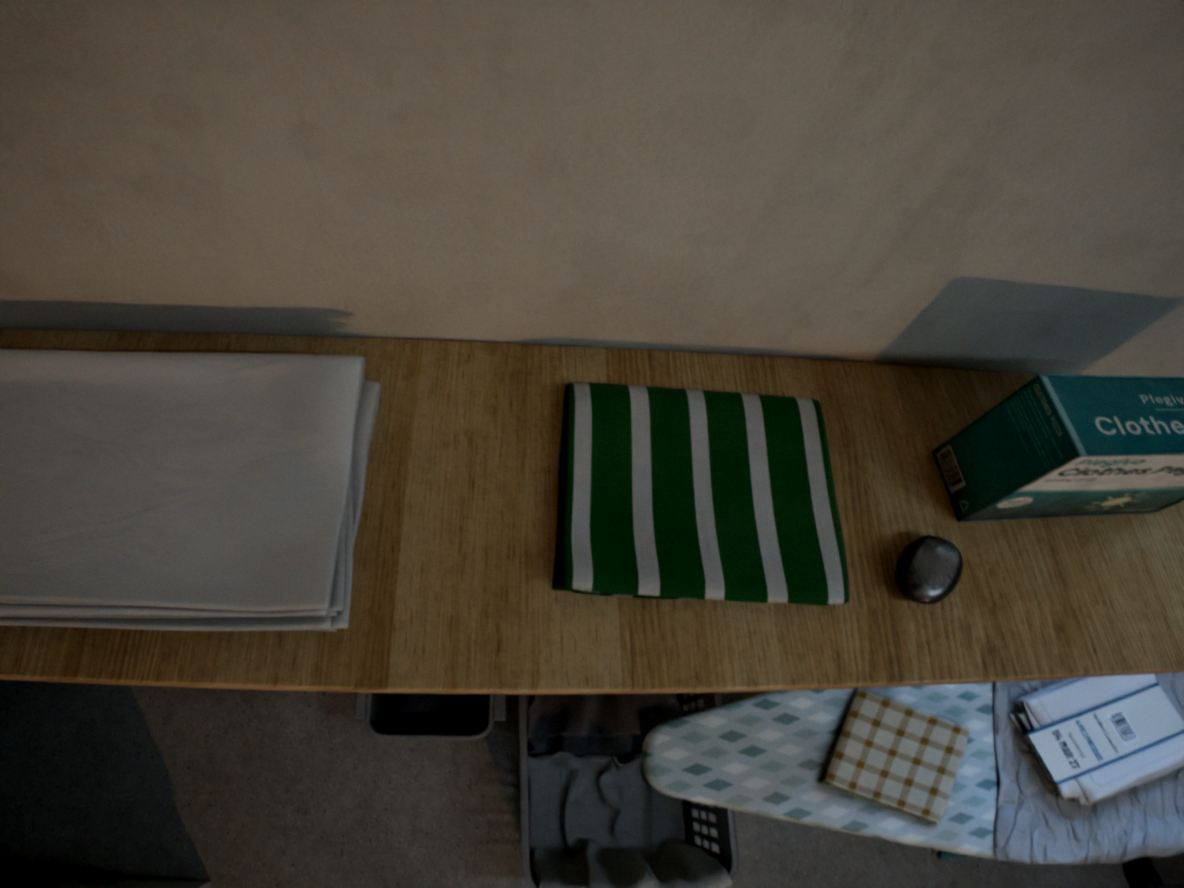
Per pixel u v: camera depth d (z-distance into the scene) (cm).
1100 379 37.8
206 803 152.2
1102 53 26.8
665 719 170.9
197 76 27.7
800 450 44.6
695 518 41.7
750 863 158.4
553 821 158.3
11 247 37.0
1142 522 46.1
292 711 165.1
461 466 42.6
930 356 50.0
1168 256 39.1
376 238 37.9
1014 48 26.8
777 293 43.1
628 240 38.5
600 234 38.0
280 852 148.9
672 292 43.0
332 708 166.6
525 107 30.0
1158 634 41.9
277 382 40.5
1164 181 33.5
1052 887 161.1
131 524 35.5
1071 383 37.3
